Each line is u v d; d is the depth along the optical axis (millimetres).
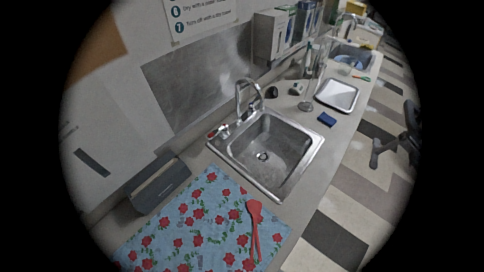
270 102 969
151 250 497
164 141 668
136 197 537
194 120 744
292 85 1014
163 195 599
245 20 661
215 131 728
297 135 857
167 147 673
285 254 489
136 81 457
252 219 564
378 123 2021
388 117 2091
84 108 290
